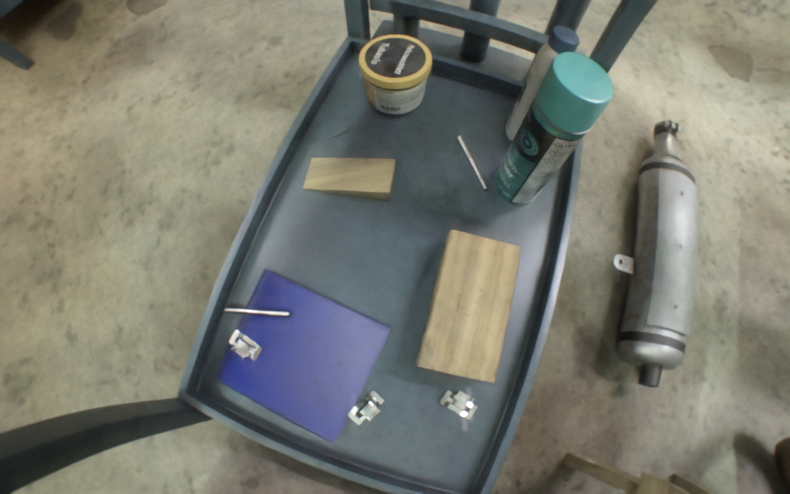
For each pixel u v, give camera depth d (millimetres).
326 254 483
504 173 459
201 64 780
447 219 497
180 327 599
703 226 656
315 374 435
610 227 653
